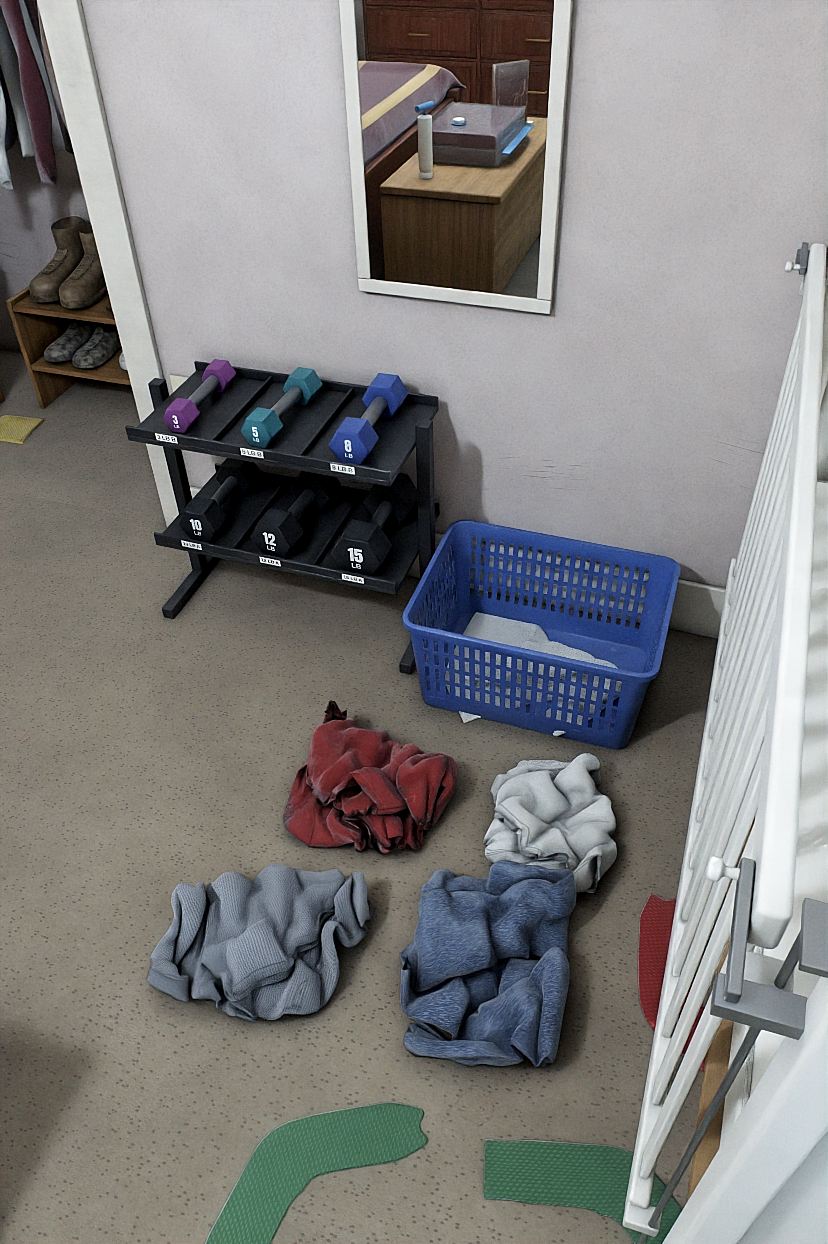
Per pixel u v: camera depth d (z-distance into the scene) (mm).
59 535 2571
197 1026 1556
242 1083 1486
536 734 2007
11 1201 1363
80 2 1719
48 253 3073
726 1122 989
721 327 1736
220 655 2208
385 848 1752
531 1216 1336
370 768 1776
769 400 1797
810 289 1342
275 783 1928
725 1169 753
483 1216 1338
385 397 1944
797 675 779
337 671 2160
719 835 1050
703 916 1029
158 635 2264
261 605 2335
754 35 1419
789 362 1550
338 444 1827
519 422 2014
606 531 2126
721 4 1407
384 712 2064
